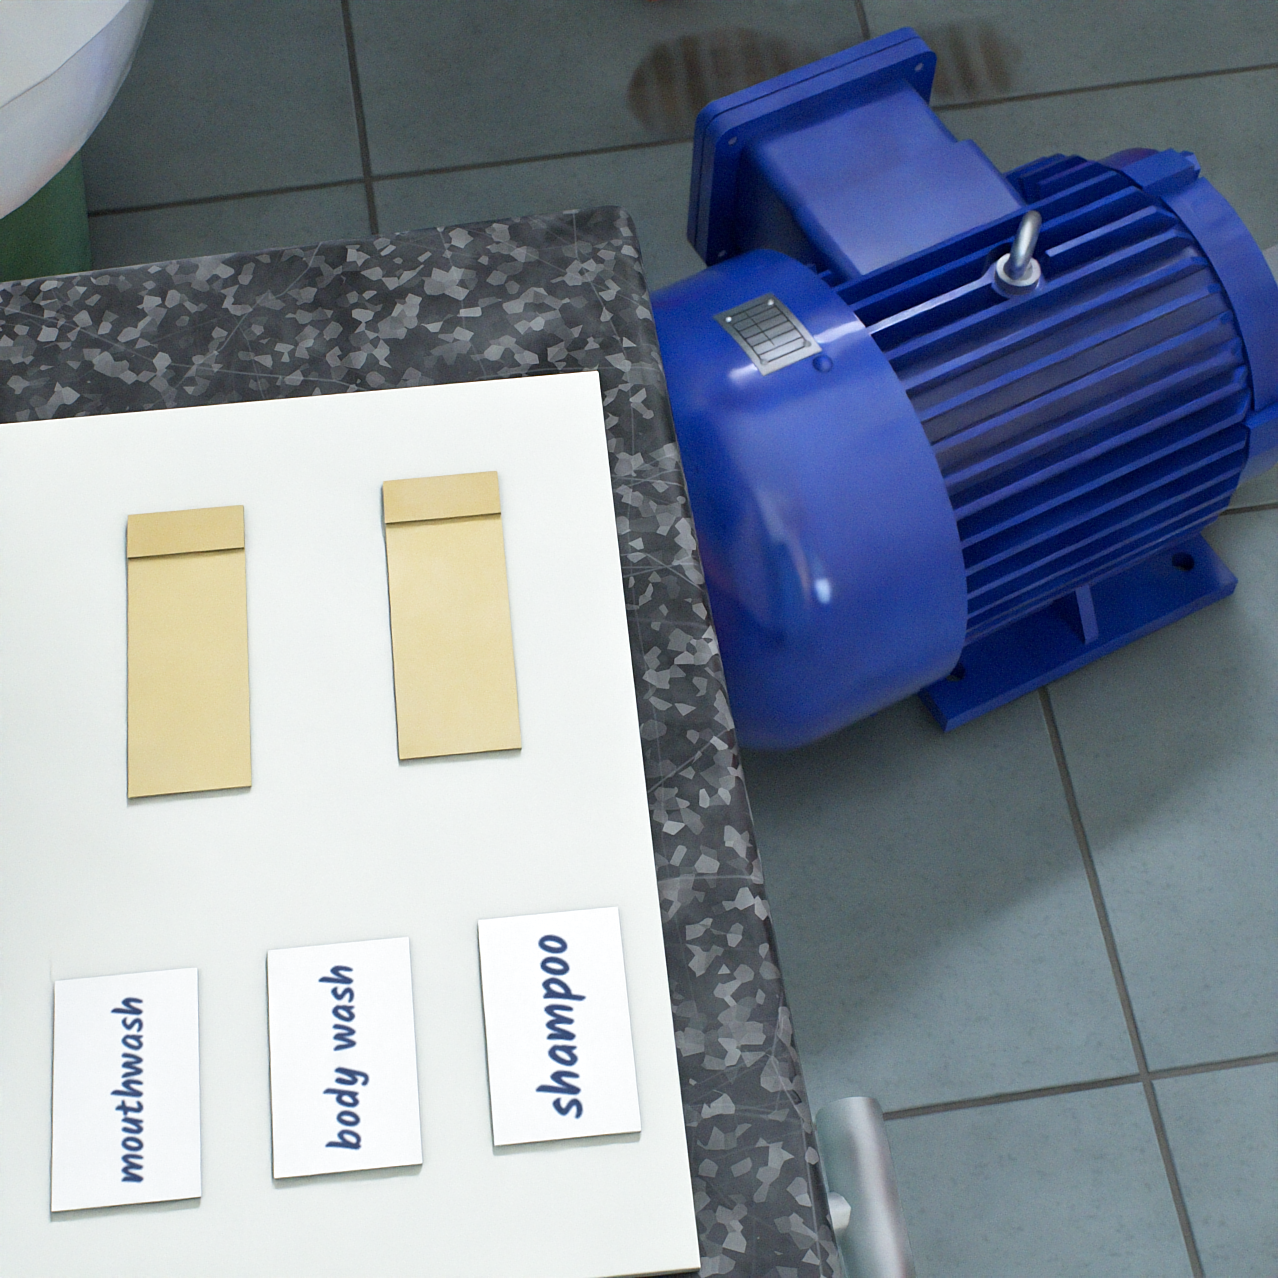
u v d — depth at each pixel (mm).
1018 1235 1212
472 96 1573
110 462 431
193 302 449
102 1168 368
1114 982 1276
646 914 388
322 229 1523
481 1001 381
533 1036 377
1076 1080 1250
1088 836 1316
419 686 407
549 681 408
